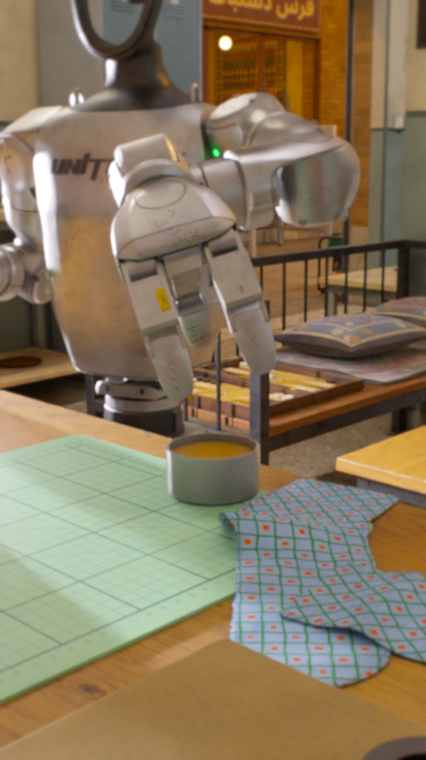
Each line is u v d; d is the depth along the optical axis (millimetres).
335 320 3011
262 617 496
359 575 537
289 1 11106
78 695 430
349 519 619
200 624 494
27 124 1096
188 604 510
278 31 11134
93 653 461
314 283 8105
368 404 2574
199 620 498
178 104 1015
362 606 494
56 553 576
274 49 12158
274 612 501
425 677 442
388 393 2634
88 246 1044
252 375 2258
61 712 417
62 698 427
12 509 647
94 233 1035
